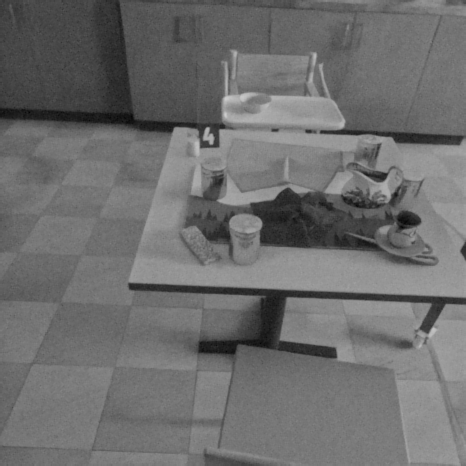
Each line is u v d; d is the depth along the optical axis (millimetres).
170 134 3039
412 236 919
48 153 2758
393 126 2915
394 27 2507
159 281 865
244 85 1854
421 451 1361
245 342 1608
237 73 1819
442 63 2634
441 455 1354
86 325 1697
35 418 1396
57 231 2147
